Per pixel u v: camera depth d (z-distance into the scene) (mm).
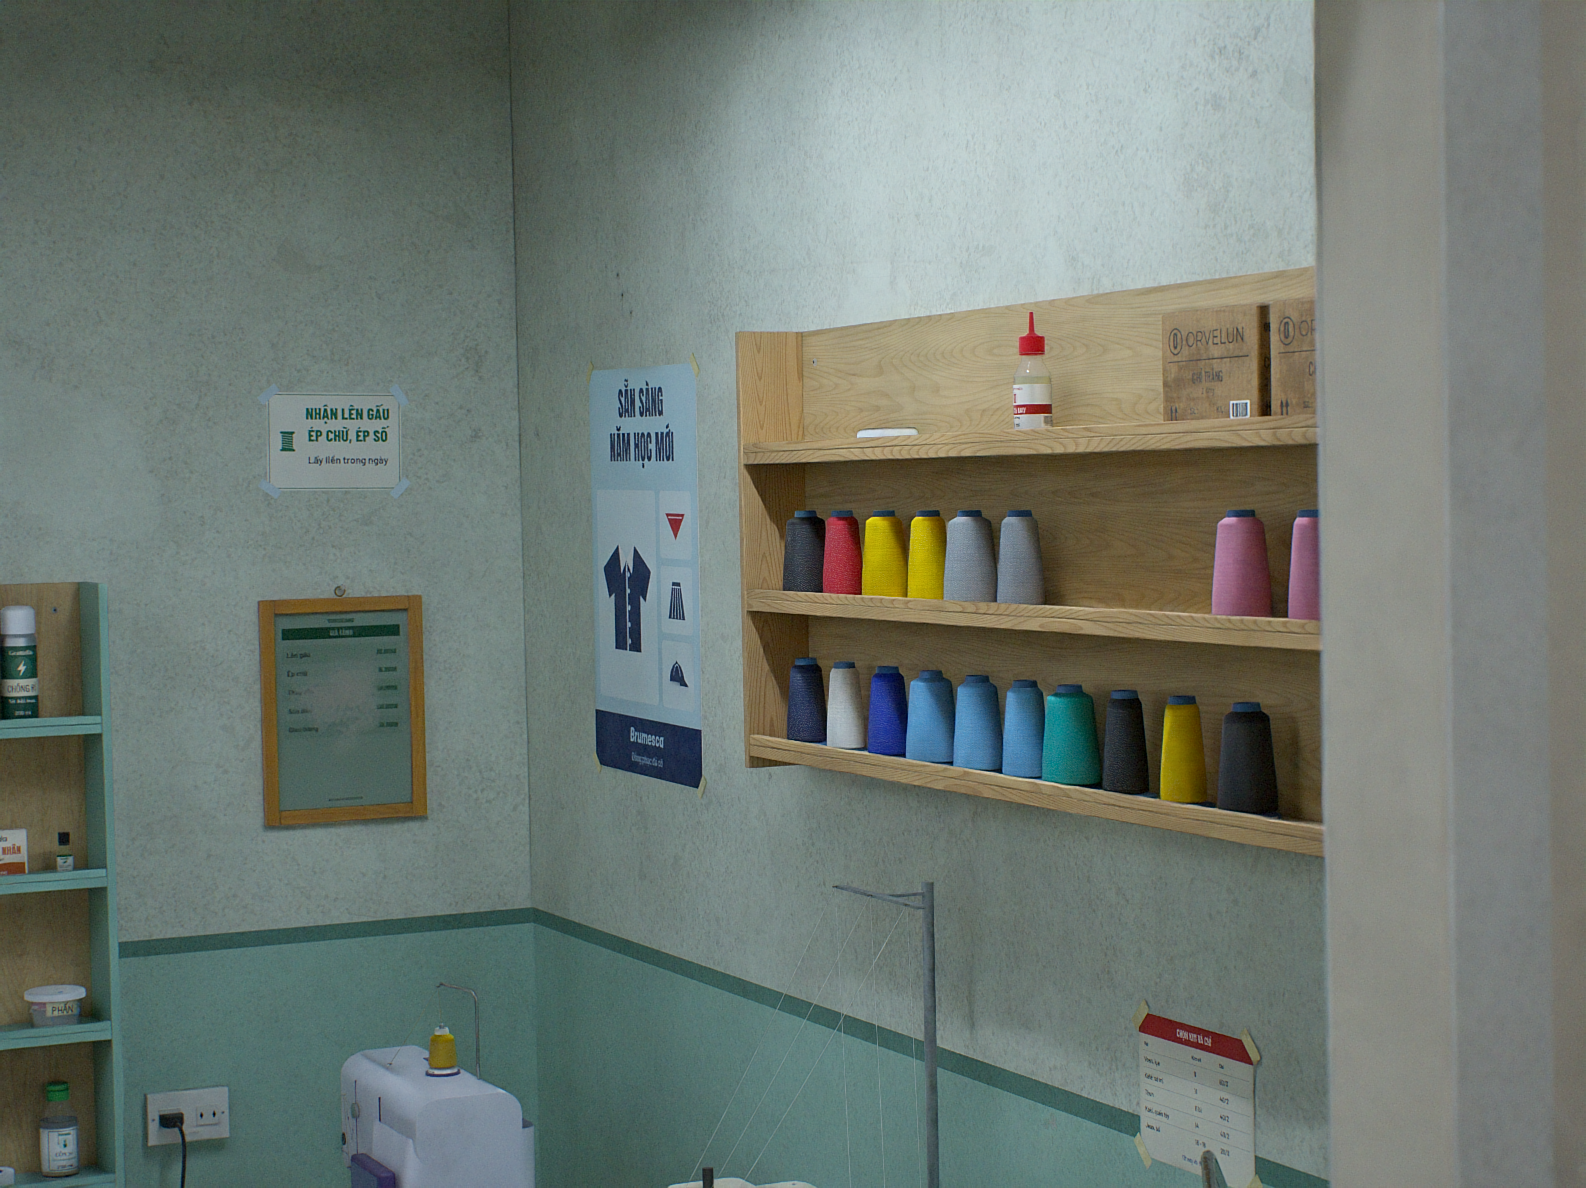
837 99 3675
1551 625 1483
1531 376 1469
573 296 4511
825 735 3698
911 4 3490
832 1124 3797
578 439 4515
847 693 3592
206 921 4554
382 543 4652
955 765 3302
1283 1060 2879
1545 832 1481
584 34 4430
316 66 4588
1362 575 1513
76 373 4449
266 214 4562
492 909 4744
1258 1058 2915
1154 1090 3092
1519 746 1472
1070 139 3175
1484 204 1454
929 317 3459
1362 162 1500
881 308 3589
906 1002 3598
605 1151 4523
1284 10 2813
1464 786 1459
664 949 4282
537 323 4655
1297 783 2825
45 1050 4449
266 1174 4604
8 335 4406
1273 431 2688
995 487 3332
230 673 4558
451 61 4677
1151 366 3030
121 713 4491
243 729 4569
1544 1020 1484
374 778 4651
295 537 4594
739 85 3936
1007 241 3306
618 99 4319
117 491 4479
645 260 4250
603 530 4432
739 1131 4064
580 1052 4604
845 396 3665
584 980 4577
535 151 4635
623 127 4306
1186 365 2840
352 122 4614
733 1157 4086
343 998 4647
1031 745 3191
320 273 4599
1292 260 2816
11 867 4345
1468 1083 1465
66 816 4452
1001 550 3203
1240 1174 2952
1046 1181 3305
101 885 4347
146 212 4486
